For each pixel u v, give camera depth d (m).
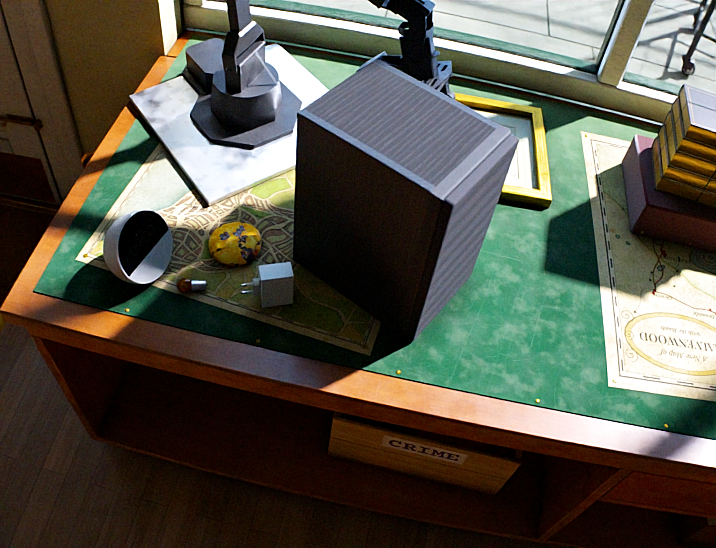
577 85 1.352
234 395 1.494
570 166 1.253
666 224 1.117
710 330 1.038
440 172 0.778
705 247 1.138
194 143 1.198
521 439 0.921
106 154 1.187
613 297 1.066
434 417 0.922
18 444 1.464
